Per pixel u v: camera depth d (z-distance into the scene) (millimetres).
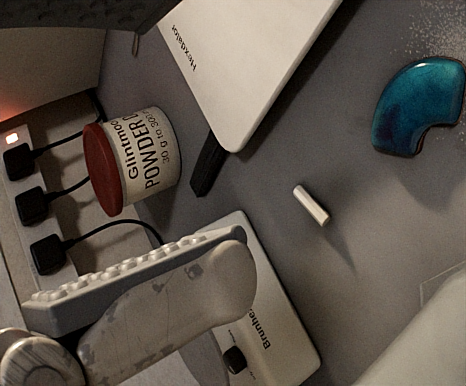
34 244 428
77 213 522
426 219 193
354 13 190
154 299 52
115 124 368
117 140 356
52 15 58
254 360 283
